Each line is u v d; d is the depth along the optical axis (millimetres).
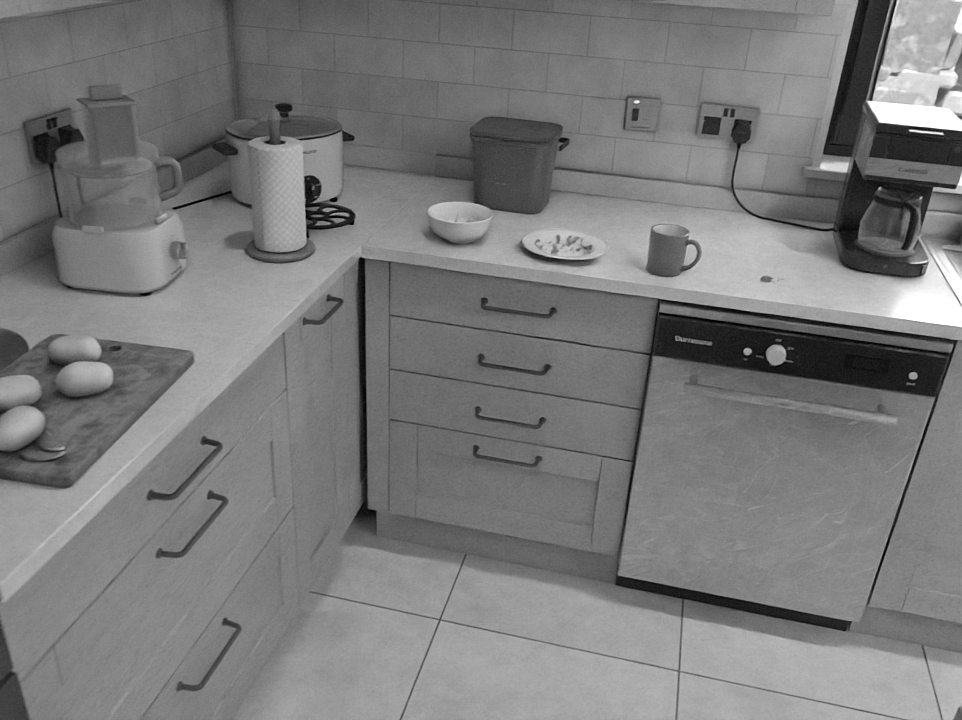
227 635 1712
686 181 2401
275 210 1873
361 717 1984
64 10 1852
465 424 2208
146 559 1361
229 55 2531
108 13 1990
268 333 1619
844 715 2055
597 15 2268
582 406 2106
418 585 2369
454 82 2430
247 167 2159
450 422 2216
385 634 2208
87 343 1417
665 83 2302
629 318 1978
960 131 1860
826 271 2032
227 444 1570
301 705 2005
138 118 2159
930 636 2246
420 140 2527
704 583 2228
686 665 2166
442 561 2458
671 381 2001
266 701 2010
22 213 1824
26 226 1841
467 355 2118
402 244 2051
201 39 2377
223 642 1699
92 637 1251
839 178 2283
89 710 1285
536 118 2421
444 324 2097
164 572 1436
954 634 2226
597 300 1976
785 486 2051
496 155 2228
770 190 2359
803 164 2310
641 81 2314
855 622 2281
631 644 2219
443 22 2366
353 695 2036
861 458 1975
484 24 2343
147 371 1428
